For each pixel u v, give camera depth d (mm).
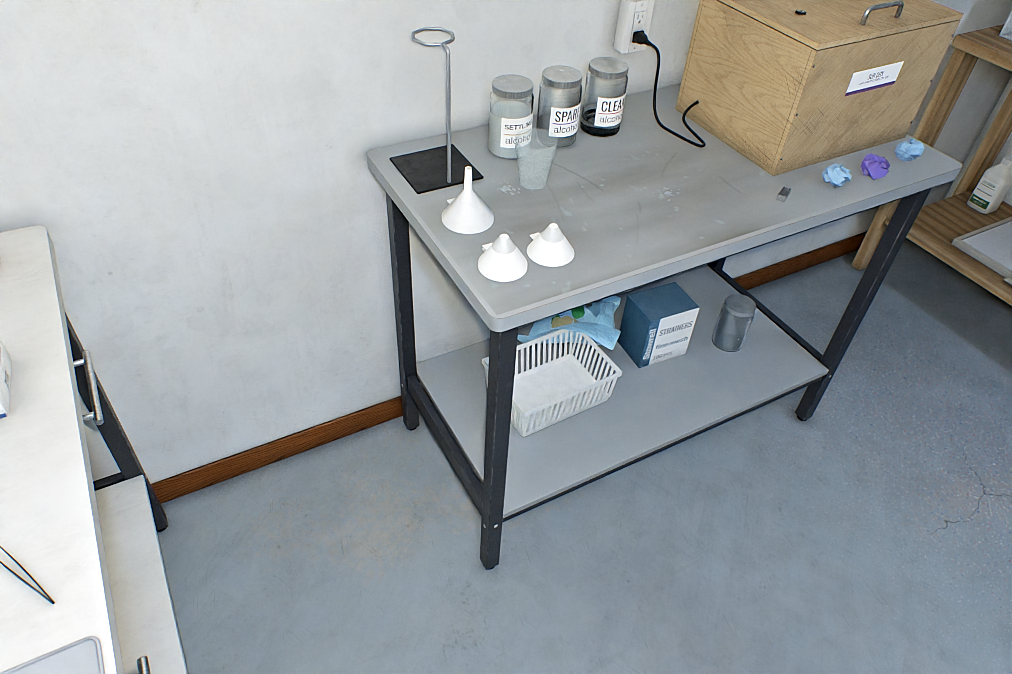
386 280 1832
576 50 1673
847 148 1634
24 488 914
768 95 1511
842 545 1942
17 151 1248
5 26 1132
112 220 1400
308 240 1644
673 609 1787
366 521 1922
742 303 2044
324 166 1546
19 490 912
